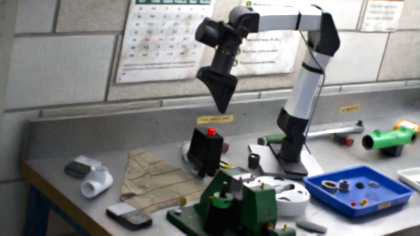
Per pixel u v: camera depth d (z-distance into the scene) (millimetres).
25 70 2132
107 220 1985
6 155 2192
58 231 2418
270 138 2645
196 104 2543
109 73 2328
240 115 2673
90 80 2287
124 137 2383
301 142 2492
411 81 3350
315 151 2715
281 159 2521
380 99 3160
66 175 2159
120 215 1993
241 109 2665
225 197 1999
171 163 2379
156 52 2398
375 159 2766
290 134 2479
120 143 2382
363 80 3126
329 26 2371
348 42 2978
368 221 2300
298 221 2176
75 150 2282
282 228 1970
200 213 2092
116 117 2335
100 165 2241
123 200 2095
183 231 2020
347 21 2928
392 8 3066
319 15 2361
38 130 2172
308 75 2434
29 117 2197
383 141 2762
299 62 2843
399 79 3293
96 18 2219
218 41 2299
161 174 2294
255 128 2746
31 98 2179
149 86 2438
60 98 2243
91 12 2201
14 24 2003
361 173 2587
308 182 2372
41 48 2140
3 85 2050
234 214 2092
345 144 2819
